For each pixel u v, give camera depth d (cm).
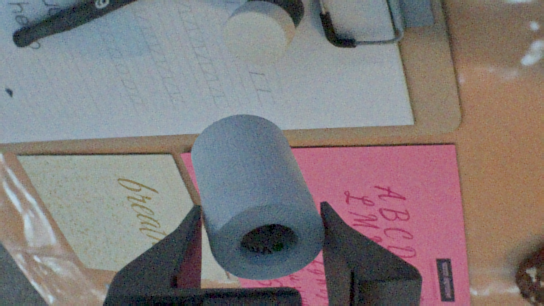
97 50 37.8
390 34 32.0
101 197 47.2
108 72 38.7
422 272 43.3
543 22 29.7
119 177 45.1
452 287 43.5
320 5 31.6
